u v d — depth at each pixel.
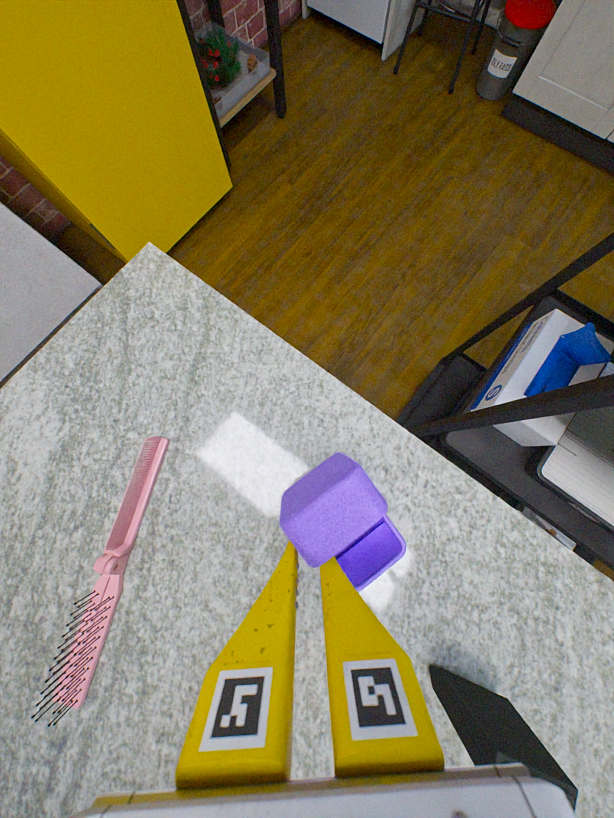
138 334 0.239
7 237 0.748
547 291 0.509
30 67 0.578
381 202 1.196
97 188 0.799
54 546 0.207
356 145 1.259
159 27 0.694
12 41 0.542
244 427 0.221
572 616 0.191
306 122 1.291
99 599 0.194
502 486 0.469
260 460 0.216
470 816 0.054
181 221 1.079
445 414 0.850
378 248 1.152
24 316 0.896
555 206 1.175
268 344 0.235
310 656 0.190
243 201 1.211
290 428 0.221
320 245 1.160
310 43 1.391
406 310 1.094
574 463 0.483
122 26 0.644
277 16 1.001
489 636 0.190
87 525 0.209
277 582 0.121
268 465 0.215
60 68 0.610
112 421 0.225
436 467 0.212
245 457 0.217
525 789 0.057
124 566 0.201
